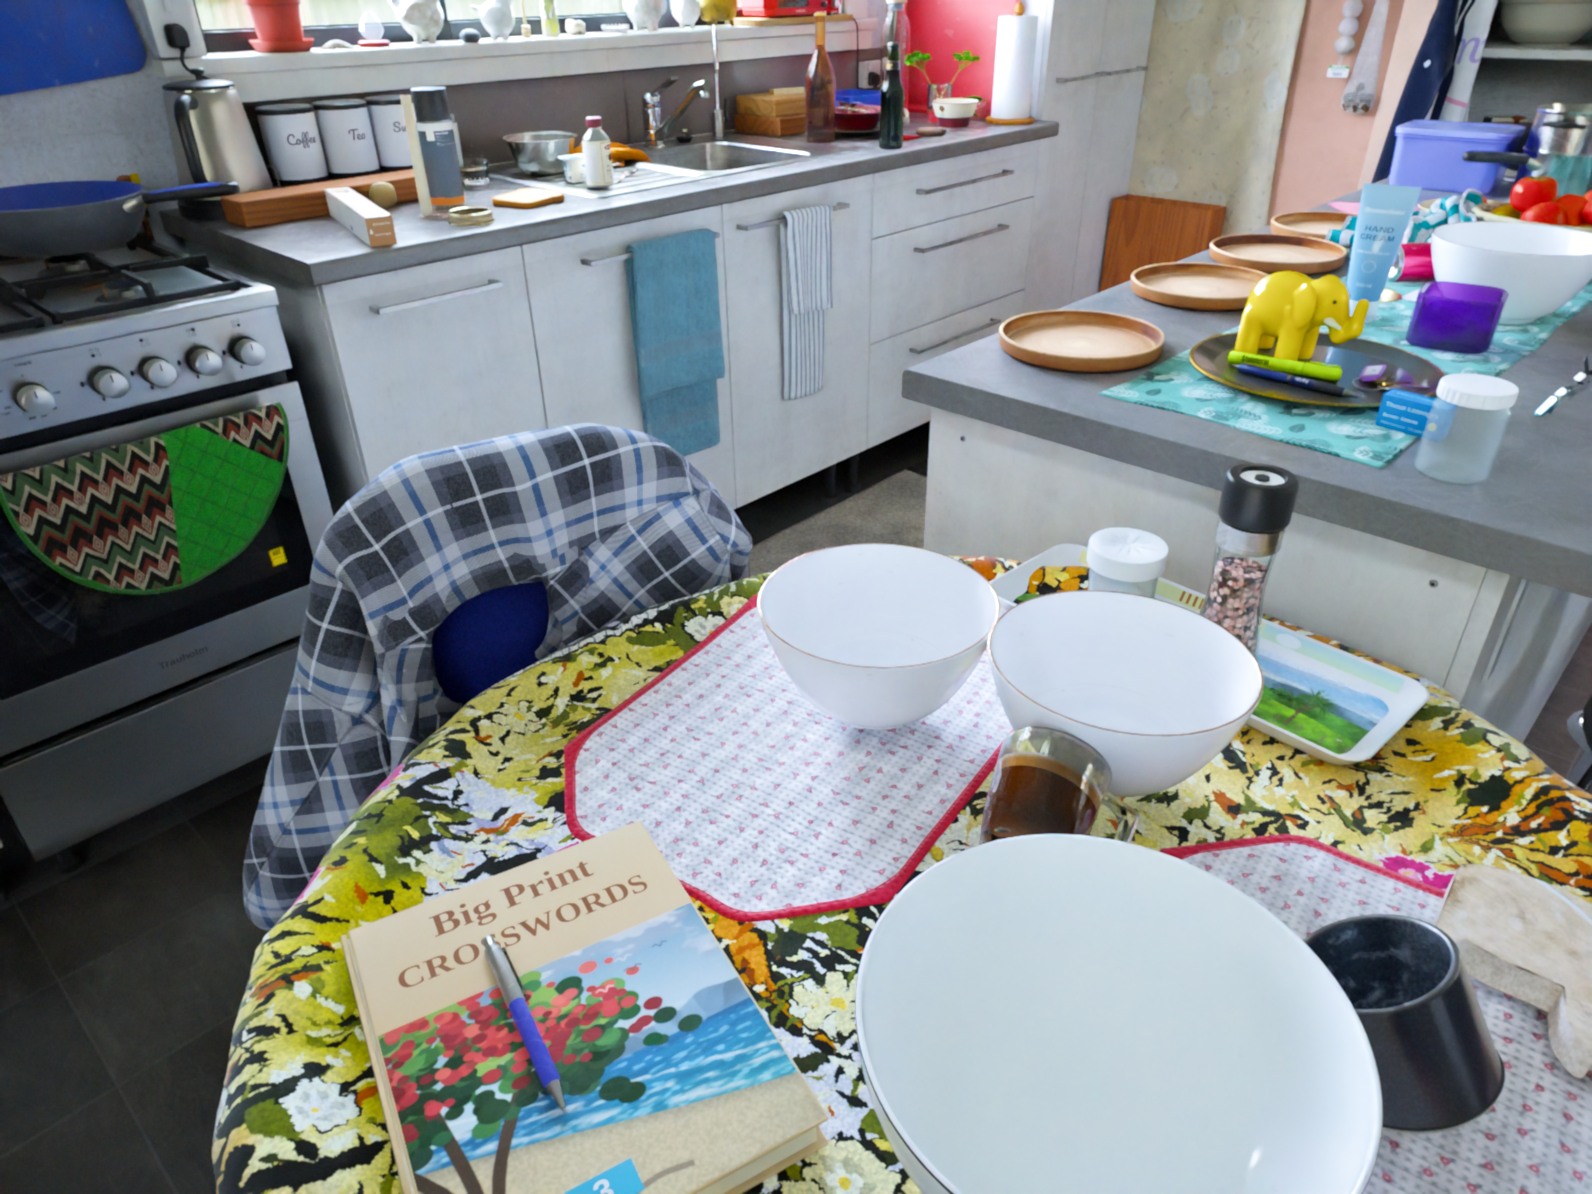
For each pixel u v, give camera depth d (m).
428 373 1.898
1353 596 1.024
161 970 1.642
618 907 0.711
